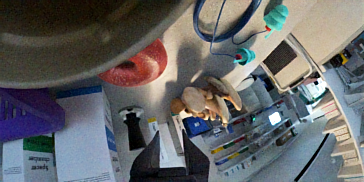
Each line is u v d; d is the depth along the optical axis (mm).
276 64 1113
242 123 3037
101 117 150
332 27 565
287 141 3044
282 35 202
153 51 118
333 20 539
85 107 149
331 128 711
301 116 3454
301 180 1277
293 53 919
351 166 533
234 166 2271
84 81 151
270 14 130
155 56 123
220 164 2267
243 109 2602
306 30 777
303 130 3384
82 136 130
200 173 129
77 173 108
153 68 138
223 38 158
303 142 2566
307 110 3225
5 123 67
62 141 118
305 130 3347
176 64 192
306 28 771
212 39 147
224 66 246
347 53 548
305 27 777
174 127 394
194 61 200
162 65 141
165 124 615
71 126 131
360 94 550
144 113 338
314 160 1490
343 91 781
